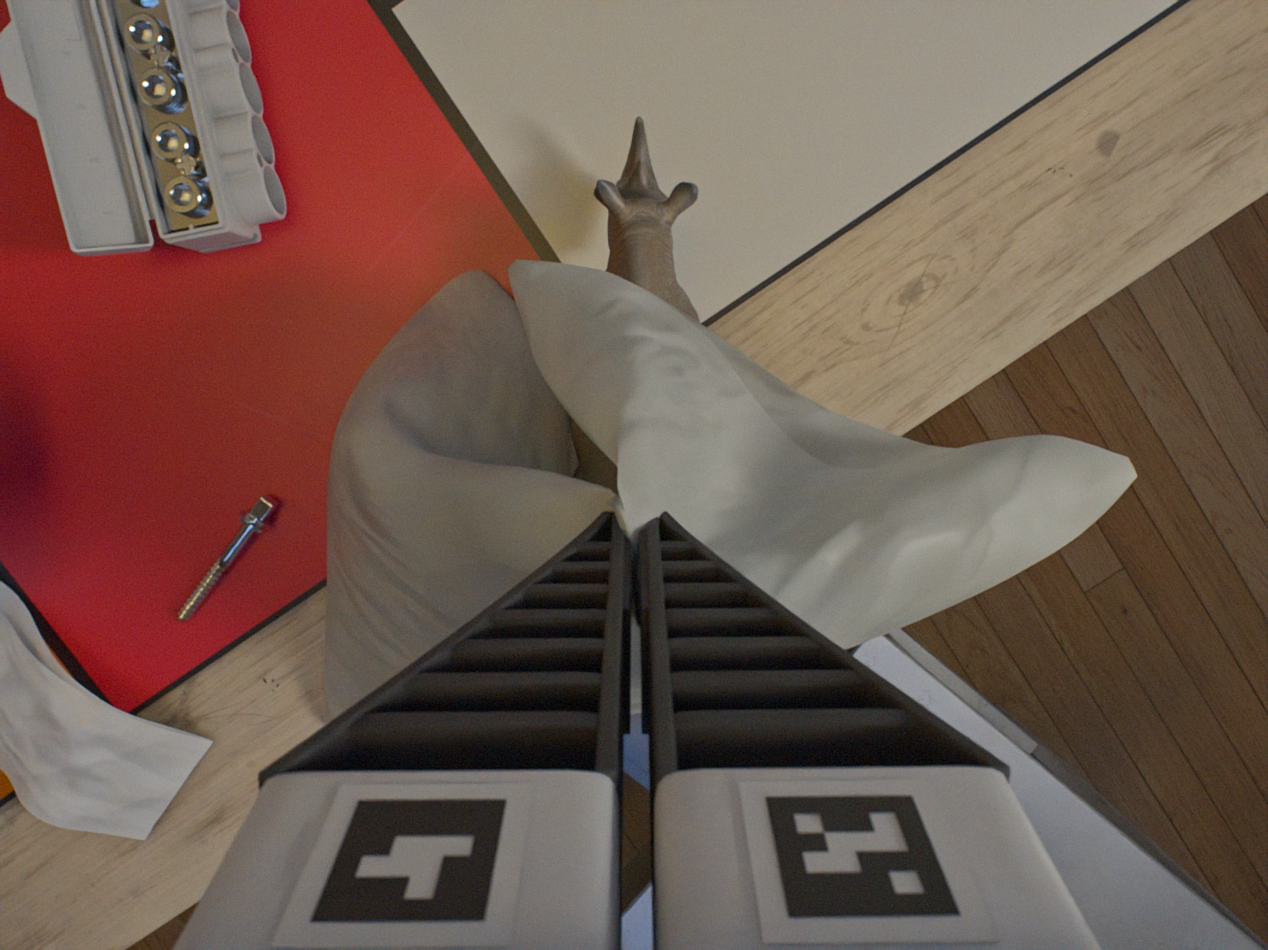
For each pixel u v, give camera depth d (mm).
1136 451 1082
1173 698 1120
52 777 312
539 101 307
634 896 531
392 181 309
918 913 70
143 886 340
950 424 1073
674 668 113
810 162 311
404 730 95
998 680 1111
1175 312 1064
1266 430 1084
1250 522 1096
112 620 324
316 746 91
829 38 307
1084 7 307
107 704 311
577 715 96
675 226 313
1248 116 316
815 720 96
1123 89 314
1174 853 1144
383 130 307
